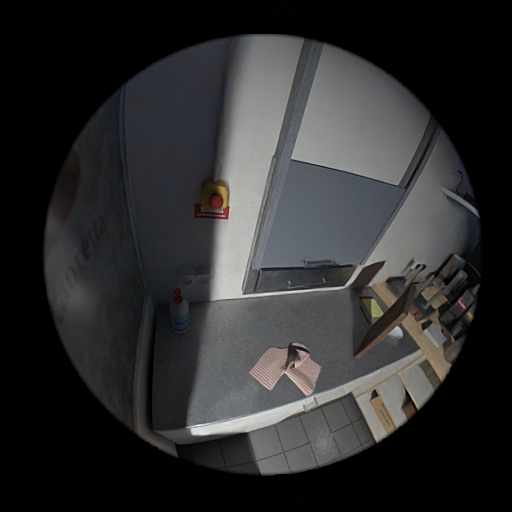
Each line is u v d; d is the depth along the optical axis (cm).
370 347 72.6
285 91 45.0
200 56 35.2
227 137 48.7
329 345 83.3
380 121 56.3
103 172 30.1
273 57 39.1
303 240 74.3
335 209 68.8
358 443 116.9
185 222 60.8
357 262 95.1
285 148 49.5
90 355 24.2
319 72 43.5
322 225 72.1
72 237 21.7
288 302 98.1
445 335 99.3
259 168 56.6
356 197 68.0
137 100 37.2
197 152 49.0
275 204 59.6
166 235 61.7
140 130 41.6
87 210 25.6
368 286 124.3
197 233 64.6
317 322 92.1
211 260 73.8
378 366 79.1
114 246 37.2
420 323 103.6
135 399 40.4
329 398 133.5
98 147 26.8
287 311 93.4
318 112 50.4
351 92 48.5
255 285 87.3
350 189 65.0
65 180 18.7
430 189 83.7
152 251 63.8
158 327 72.2
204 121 44.8
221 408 56.1
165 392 55.6
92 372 23.6
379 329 74.0
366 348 74.0
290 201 61.4
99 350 27.6
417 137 63.3
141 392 50.7
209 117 44.5
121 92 30.2
